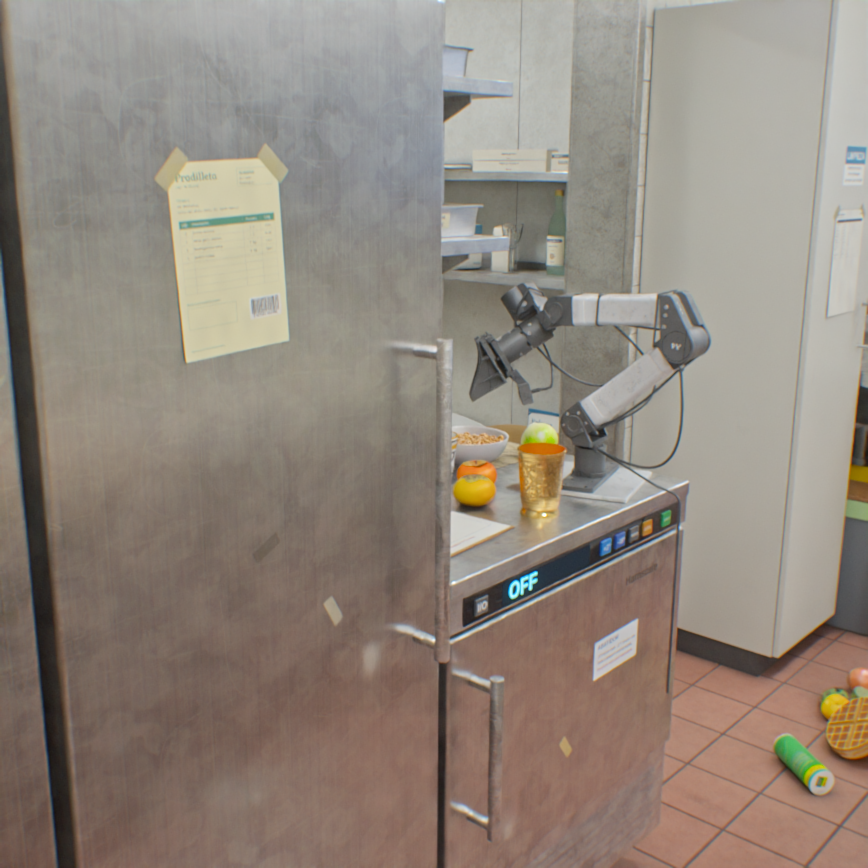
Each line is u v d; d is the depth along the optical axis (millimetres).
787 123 2827
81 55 987
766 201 2904
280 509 1273
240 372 1192
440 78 1358
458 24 3988
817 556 3240
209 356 1153
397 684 1498
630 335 3234
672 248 3121
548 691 1813
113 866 1172
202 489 1179
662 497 2002
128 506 1109
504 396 4162
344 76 1235
